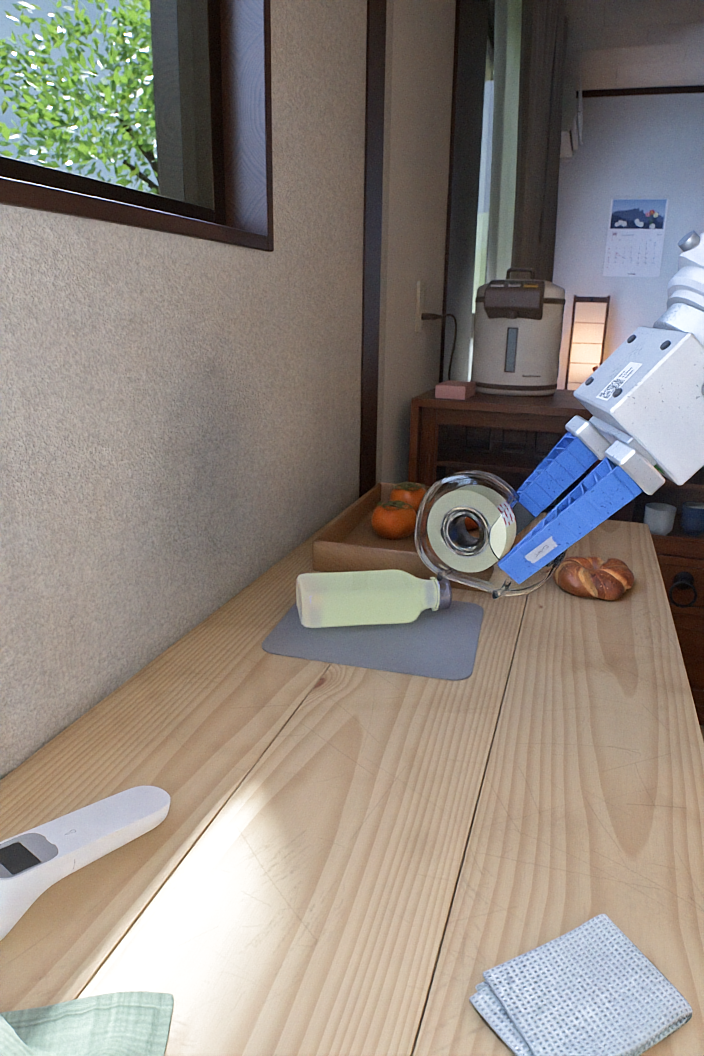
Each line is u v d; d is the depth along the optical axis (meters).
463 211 1.925
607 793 0.507
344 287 1.115
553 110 2.895
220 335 0.759
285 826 0.472
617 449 0.358
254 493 0.890
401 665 0.690
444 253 1.803
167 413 0.680
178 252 0.662
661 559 1.399
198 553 0.771
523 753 0.555
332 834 0.465
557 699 0.634
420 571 0.893
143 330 0.626
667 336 0.359
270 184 0.813
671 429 0.356
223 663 0.691
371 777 0.524
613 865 0.438
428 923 0.395
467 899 0.412
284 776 0.524
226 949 0.376
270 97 0.784
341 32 0.971
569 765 0.540
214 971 0.362
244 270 0.792
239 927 0.390
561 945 0.369
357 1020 0.337
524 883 0.424
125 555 0.642
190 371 0.710
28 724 0.542
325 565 0.934
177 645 0.726
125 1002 0.341
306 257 0.955
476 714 0.609
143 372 0.634
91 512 0.588
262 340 0.858
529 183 2.225
